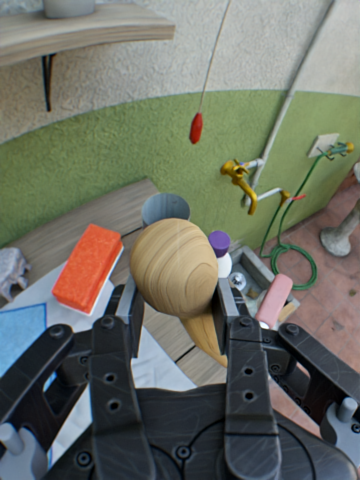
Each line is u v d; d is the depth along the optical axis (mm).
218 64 451
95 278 337
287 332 101
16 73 150
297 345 95
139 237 90
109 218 441
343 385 81
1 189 235
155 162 538
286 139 930
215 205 913
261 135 794
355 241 2193
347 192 2570
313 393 89
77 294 308
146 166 523
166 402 58
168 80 395
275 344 100
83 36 128
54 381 60
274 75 603
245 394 63
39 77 187
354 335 1666
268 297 289
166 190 644
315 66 684
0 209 251
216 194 863
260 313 274
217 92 517
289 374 105
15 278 259
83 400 273
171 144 536
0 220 261
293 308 1315
